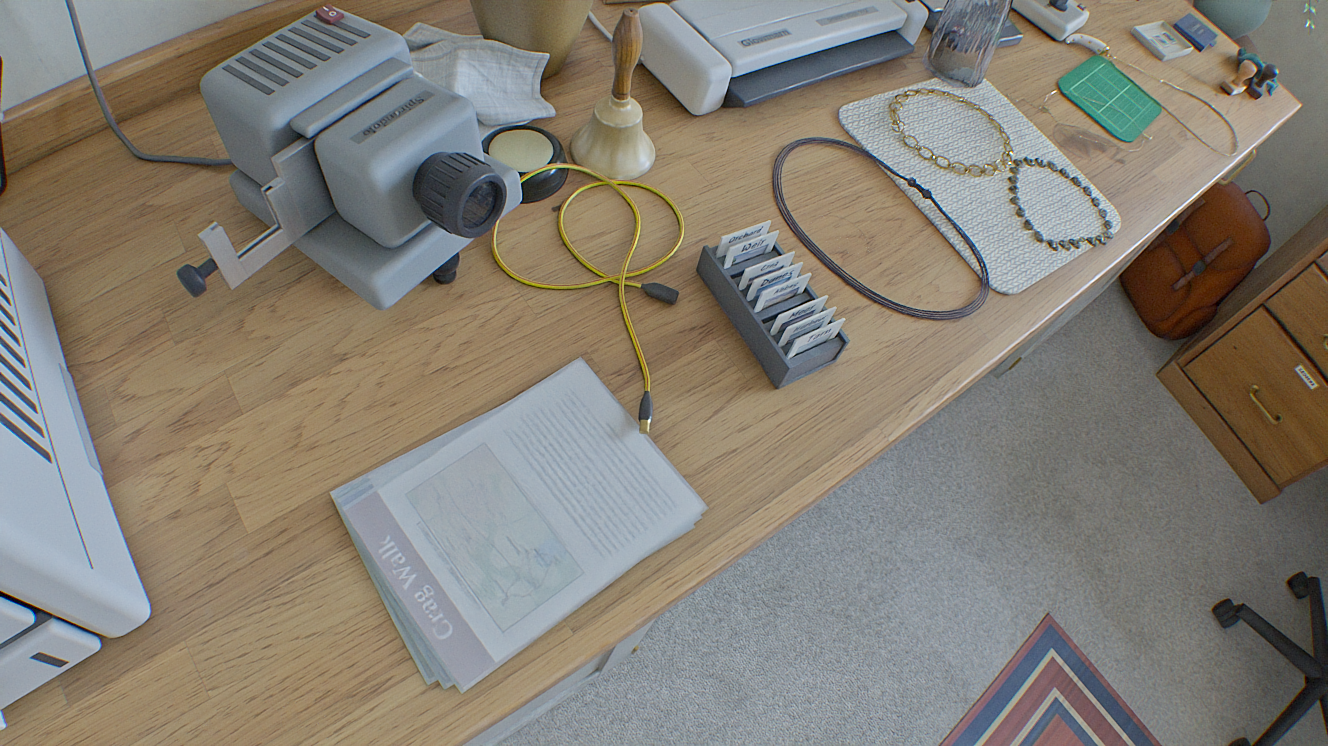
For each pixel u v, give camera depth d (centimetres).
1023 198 77.4
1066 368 167.3
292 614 46.6
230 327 55.7
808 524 138.5
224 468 50.4
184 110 66.0
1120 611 139.3
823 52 79.0
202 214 60.4
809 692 123.6
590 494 53.7
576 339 60.1
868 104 80.3
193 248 58.6
